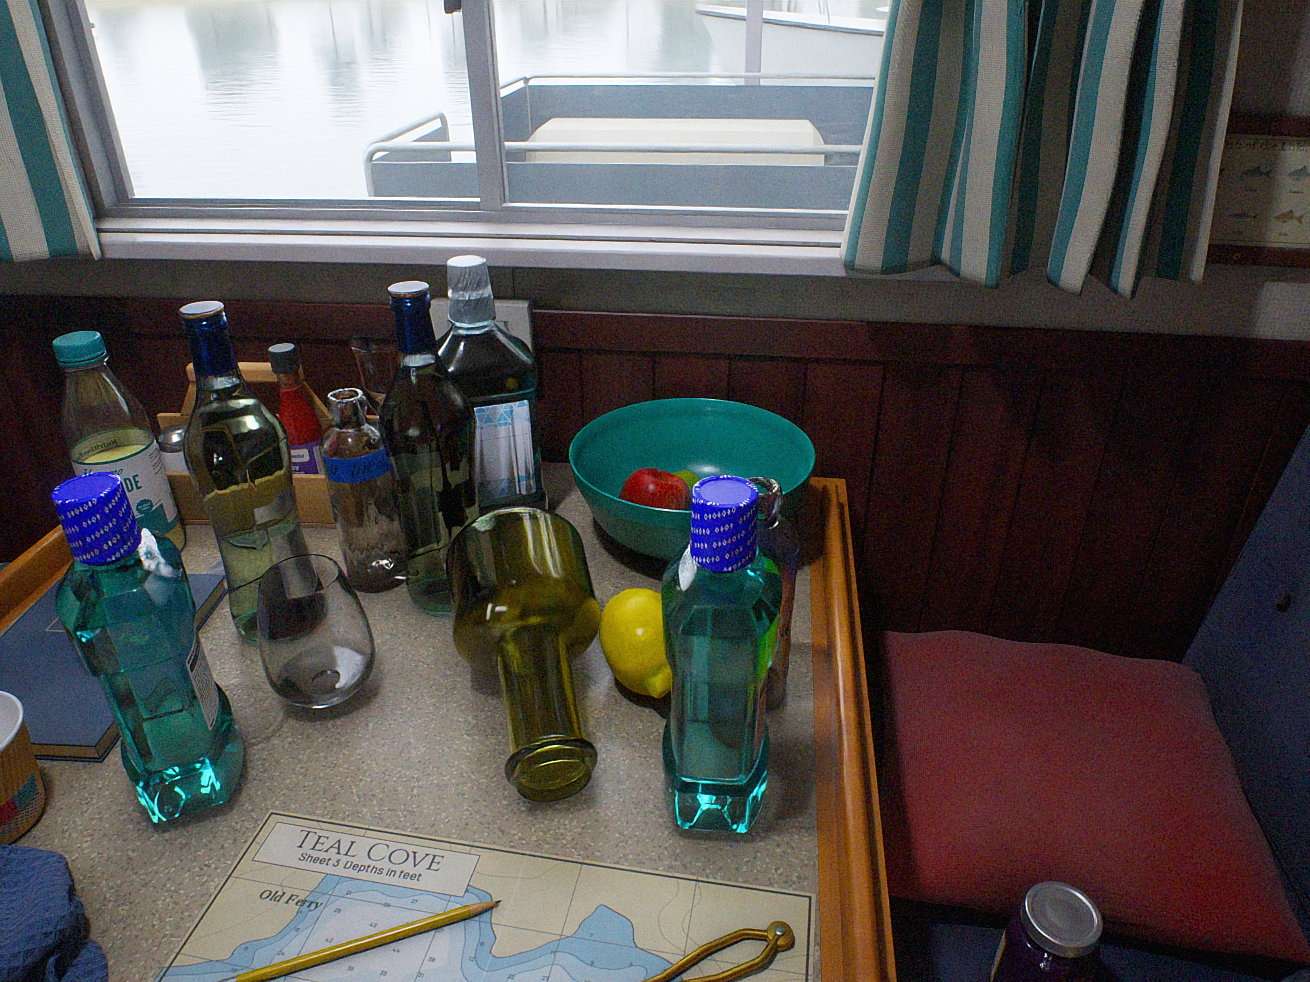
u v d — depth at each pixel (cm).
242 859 58.8
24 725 59.7
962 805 81.0
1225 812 79.2
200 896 56.4
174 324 105.8
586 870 58.2
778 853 59.3
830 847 59.6
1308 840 81.5
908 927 82.6
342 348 105.4
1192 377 94.3
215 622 80.8
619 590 84.8
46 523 125.1
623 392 103.7
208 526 95.0
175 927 54.5
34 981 50.3
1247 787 91.8
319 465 93.8
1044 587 109.6
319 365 106.9
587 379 103.4
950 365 97.1
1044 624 112.3
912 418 100.8
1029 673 94.9
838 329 96.1
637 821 61.6
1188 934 75.4
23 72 85.3
